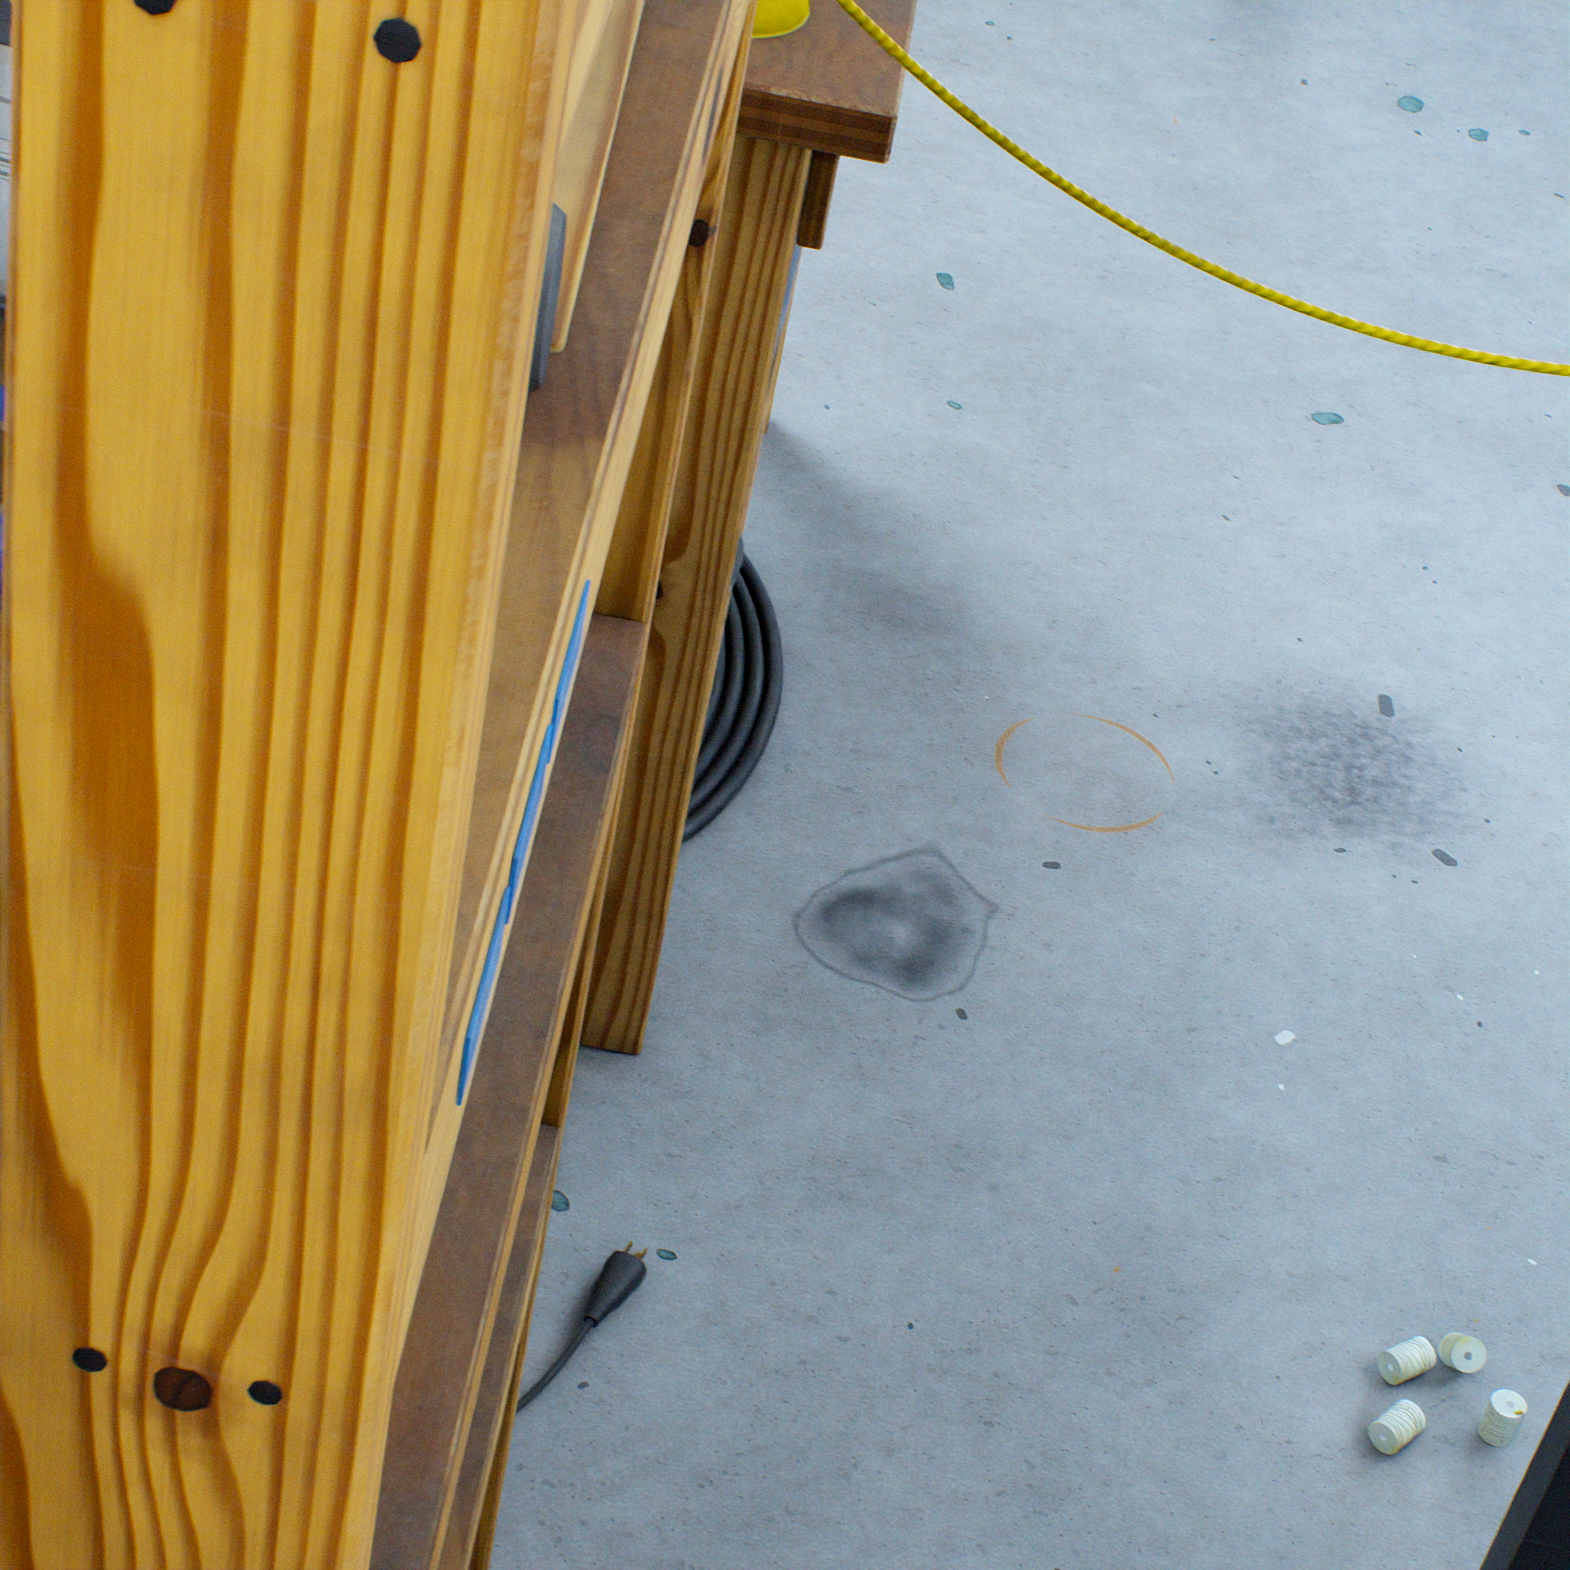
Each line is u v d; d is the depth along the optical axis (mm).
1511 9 4506
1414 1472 2511
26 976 685
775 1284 2550
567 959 1470
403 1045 686
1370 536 3470
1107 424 3552
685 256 1534
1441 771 3182
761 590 3198
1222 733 3171
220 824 654
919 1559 2374
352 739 637
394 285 574
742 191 2210
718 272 2250
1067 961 2887
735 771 2986
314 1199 718
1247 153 4069
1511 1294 2669
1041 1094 2756
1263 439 3580
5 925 677
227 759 643
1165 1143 2736
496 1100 1396
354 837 653
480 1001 848
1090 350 3660
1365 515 3499
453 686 627
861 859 2945
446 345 580
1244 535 3433
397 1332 784
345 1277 732
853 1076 2736
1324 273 3875
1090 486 3456
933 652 3194
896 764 3055
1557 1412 2123
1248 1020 2867
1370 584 3403
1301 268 3875
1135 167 3995
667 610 2430
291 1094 698
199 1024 688
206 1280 737
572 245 1034
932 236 3792
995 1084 2756
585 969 1817
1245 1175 2723
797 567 3263
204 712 637
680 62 1144
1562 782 3200
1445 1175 2761
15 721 643
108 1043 695
